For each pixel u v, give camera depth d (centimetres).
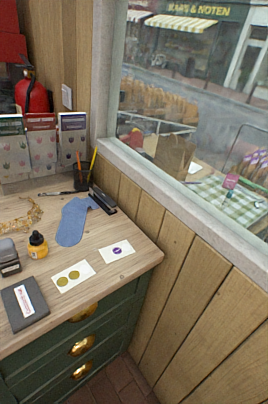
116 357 114.3
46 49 101.3
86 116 89.5
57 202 81.3
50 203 80.2
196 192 103.5
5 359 52.0
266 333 51.8
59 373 78.0
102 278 59.7
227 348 63.4
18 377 59.3
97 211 81.2
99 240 70.2
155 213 72.0
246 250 52.0
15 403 67.2
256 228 99.6
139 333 107.8
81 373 85.7
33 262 60.0
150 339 100.5
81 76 84.1
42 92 103.9
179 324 78.8
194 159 149.8
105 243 69.7
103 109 84.0
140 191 75.3
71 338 66.9
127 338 107.3
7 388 58.8
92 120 86.8
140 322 103.5
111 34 71.0
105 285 58.2
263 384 56.7
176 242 67.8
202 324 69.0
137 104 320.8
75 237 69.2
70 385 94.1
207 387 76.2
